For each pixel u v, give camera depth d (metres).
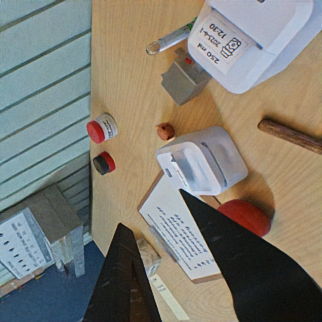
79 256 1.193
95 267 1.715
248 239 0.097
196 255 0.644
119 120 0.660
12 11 0.484
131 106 0.587
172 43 0.329
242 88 0.292
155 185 0.654
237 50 0.265
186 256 0.690
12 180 0.866
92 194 1.159
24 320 1.638
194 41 0.293
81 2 0.534
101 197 1.073
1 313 1.673
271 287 0.079
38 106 0.684
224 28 0.270
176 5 0.375
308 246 0.378
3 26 0.503
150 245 0.870
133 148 0.667
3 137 0.715
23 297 1.696
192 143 0.403
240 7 0.253
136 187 0.758
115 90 0.611
